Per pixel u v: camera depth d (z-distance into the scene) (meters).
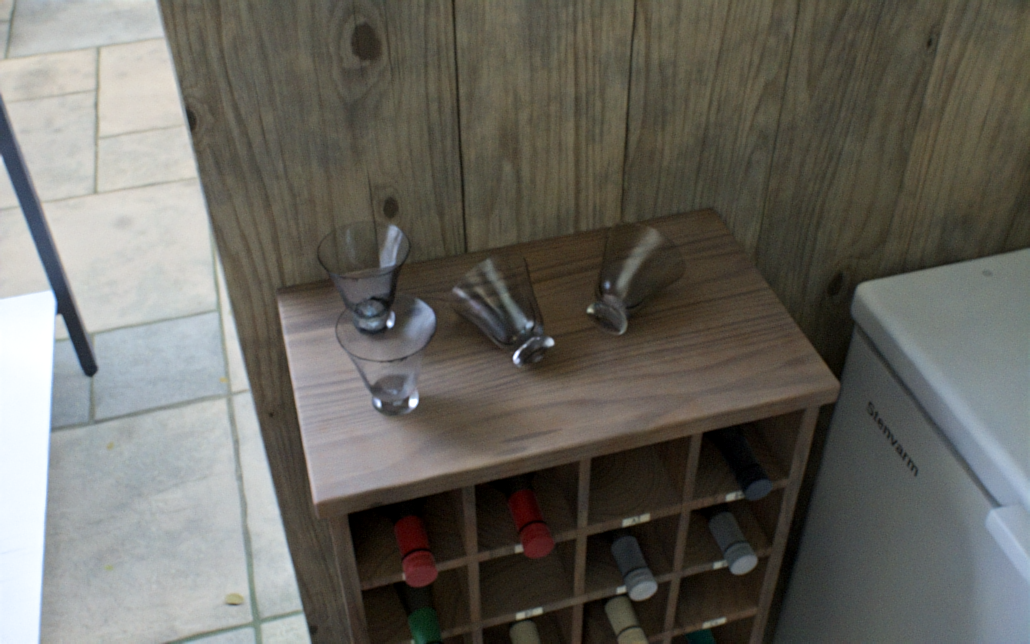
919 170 1.364
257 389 1.290
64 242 2.812
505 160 1.180
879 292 1.289
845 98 1.257
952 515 1.202
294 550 1.495
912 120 1.307
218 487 2.186
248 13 0.997
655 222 1.275
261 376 1.279
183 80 1.021
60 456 2.253
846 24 1.191
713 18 1.139
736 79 1.197
